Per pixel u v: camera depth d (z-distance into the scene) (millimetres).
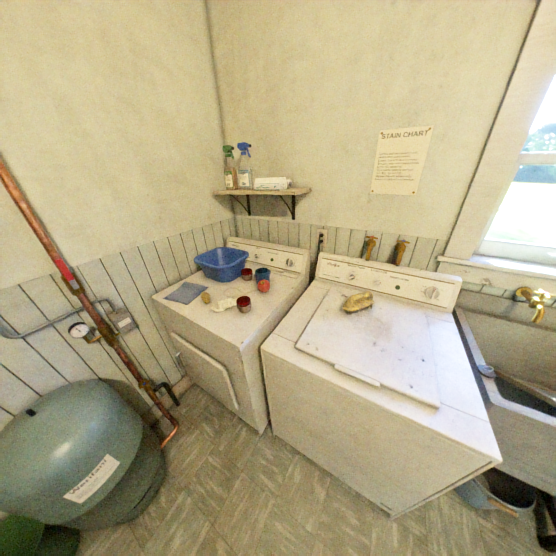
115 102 714
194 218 1173
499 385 838
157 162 909
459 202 756
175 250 1109
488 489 854
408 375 535
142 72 763
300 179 1078
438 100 659
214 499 881
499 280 780
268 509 848
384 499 723
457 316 848
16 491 452
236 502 871
